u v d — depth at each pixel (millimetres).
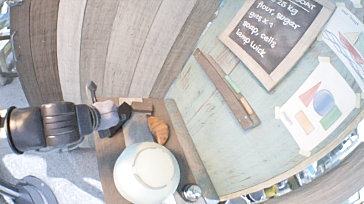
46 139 127
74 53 418
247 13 391
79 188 728
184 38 602
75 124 173
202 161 592
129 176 297
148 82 732
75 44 394
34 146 106
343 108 174
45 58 347
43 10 218
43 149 709
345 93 169
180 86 758
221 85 415
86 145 966
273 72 327
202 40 620
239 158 438
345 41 152
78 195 680
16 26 161
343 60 168
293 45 277
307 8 221
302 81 280
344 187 78
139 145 377
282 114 327
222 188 482
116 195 330
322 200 109
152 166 338
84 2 300
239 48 418
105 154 408
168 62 680
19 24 169
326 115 217
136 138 519
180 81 760
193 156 589
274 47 325
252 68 381
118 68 582
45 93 451
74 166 826
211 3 498
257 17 362
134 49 545
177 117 713
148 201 292
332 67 200
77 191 699
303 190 170
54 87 465
